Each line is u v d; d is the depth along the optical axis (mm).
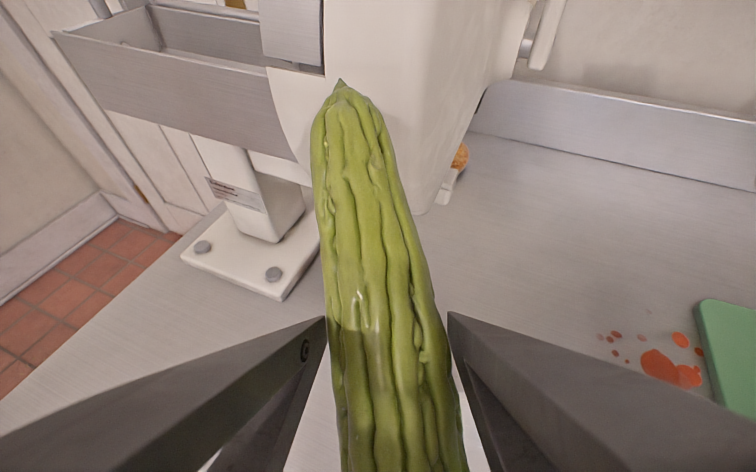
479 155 548
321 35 144
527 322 350
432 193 232
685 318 355
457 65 167
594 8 449
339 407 92
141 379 57
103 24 285
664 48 450
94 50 259
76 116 1156
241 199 345
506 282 383
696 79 459
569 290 377
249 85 223
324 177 110
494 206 467
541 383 51
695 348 332
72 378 309
